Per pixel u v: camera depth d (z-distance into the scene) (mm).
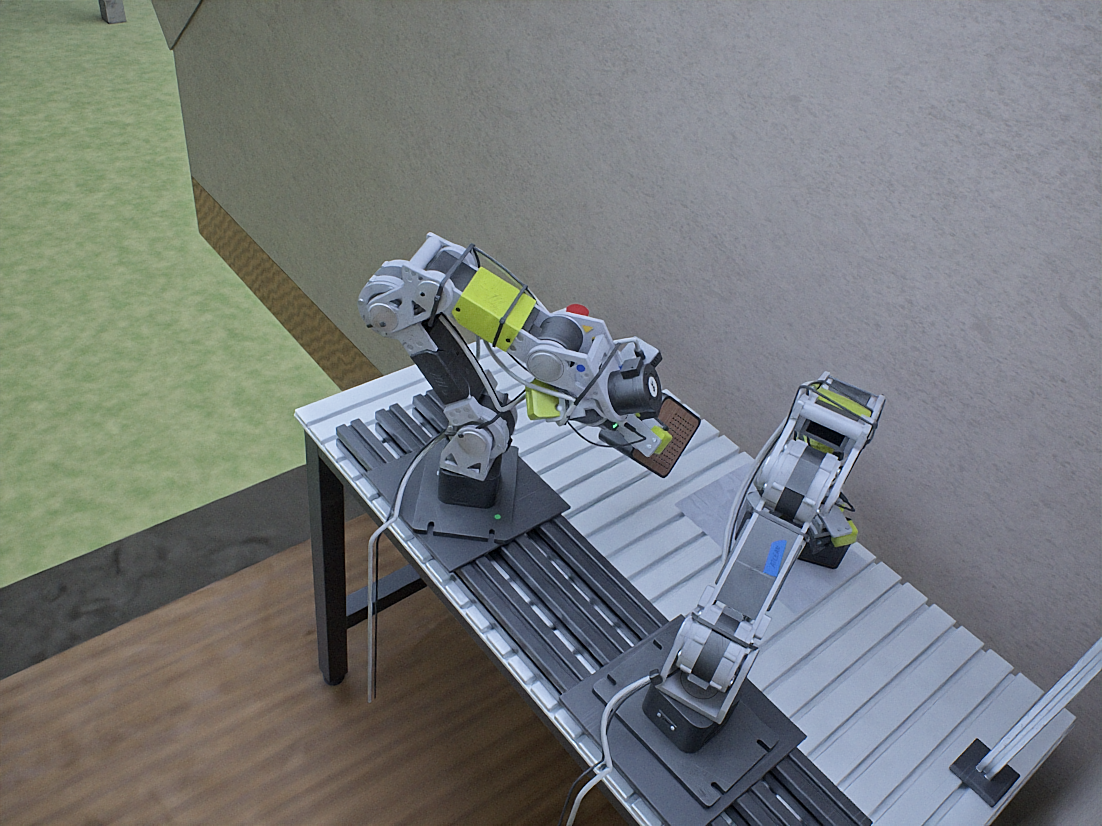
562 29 1552
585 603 1140
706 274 1495
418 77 1944
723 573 956
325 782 1735
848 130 1203
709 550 1287
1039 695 1176
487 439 1122
